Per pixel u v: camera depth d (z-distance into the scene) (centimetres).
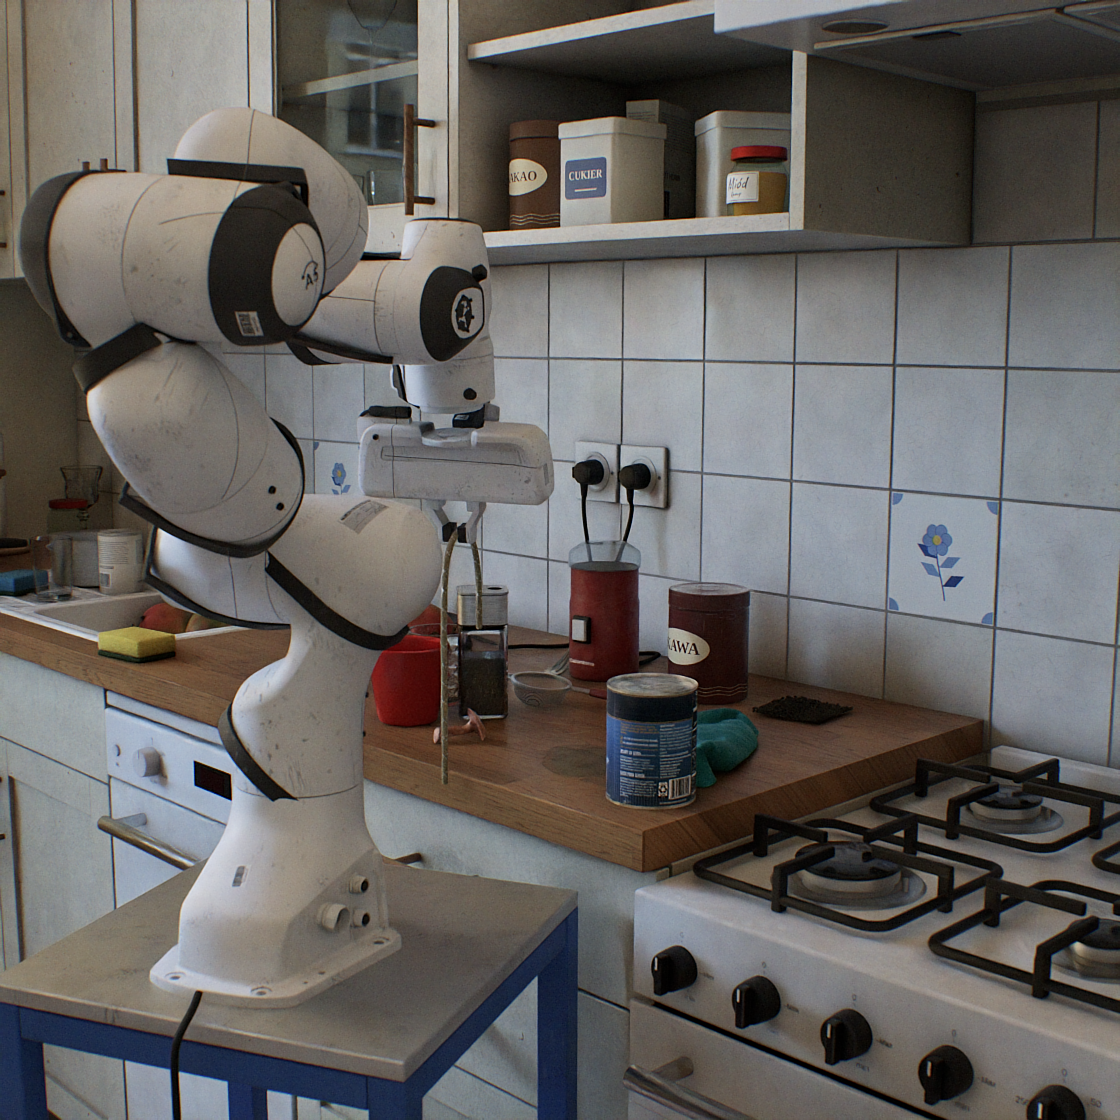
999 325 173.1
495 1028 159.5
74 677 220.9
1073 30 133.0
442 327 137.4
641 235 168.6
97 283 100.8
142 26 241.1
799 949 124.9
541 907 140.8
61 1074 241.1
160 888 144.7
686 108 202.3
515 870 154.6
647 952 137.4
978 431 176.5
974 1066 113.7
